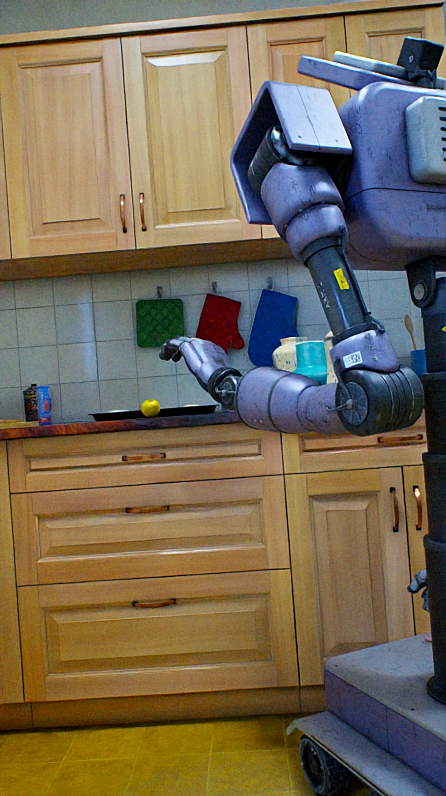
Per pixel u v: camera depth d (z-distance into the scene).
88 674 1.966
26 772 1.771
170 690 1.953
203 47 2.253
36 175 2.272
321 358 2.155
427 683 1.464
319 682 1.939
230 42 2.249
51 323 2.598
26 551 1.972
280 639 1.944
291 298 2.525
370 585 1.938
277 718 1.969
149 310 2.549
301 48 2.248
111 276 2.592
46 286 2.600
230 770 1.707
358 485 1.941
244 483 1.952
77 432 1.950
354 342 1.153
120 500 1.964
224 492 1.954
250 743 1.835
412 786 1.283
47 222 2.264
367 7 2.219
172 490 1.959
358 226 1.303
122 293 2.590
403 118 1.293
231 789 1.622
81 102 2.265
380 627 1.942
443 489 1.382
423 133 1.253
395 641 1.745
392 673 1.546
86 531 1.967
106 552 1.973
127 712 2.013
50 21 2.615
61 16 2.614
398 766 1.356
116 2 2.607
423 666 1.573
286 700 1.997
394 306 2.554
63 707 2.019
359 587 1.939
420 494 1.935
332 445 1.946
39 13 2.617
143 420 1.944
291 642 1.943
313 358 2.148
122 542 1.967
